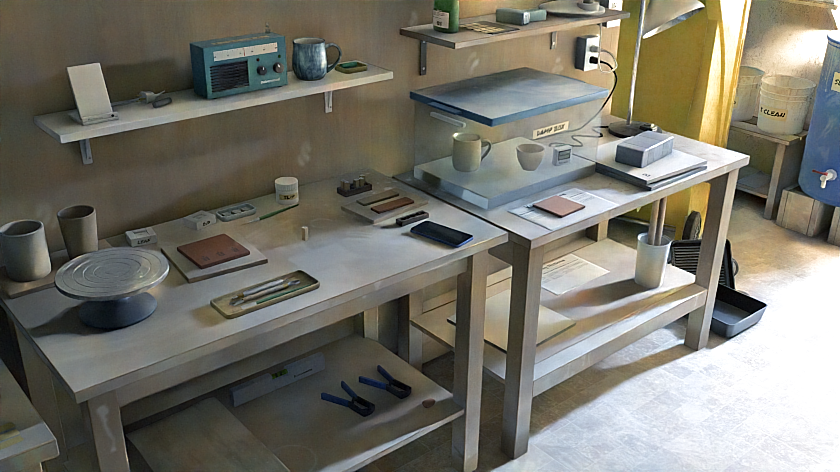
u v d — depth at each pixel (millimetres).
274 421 2285
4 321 1989
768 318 3341
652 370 3003
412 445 2616
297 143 2357
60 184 1966
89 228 1899
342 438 2224
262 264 1961
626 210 2460
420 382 2457
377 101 2490
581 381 2936
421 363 2914
